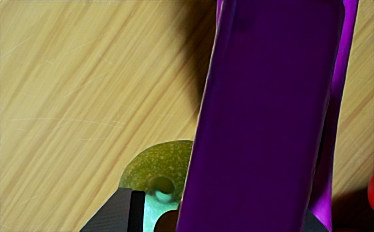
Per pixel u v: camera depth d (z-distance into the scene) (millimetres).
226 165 99
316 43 100
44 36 417
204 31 459
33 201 515
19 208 515
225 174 99
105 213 118
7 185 494
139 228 116
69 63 438
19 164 484
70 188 520
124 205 120
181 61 470
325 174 125
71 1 406
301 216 99
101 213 118
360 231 664
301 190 99
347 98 563
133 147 513
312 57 100
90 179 521
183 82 485
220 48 100
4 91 435
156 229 103
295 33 100
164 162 372
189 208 99
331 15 101
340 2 101
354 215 699
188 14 444
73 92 455
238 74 100
